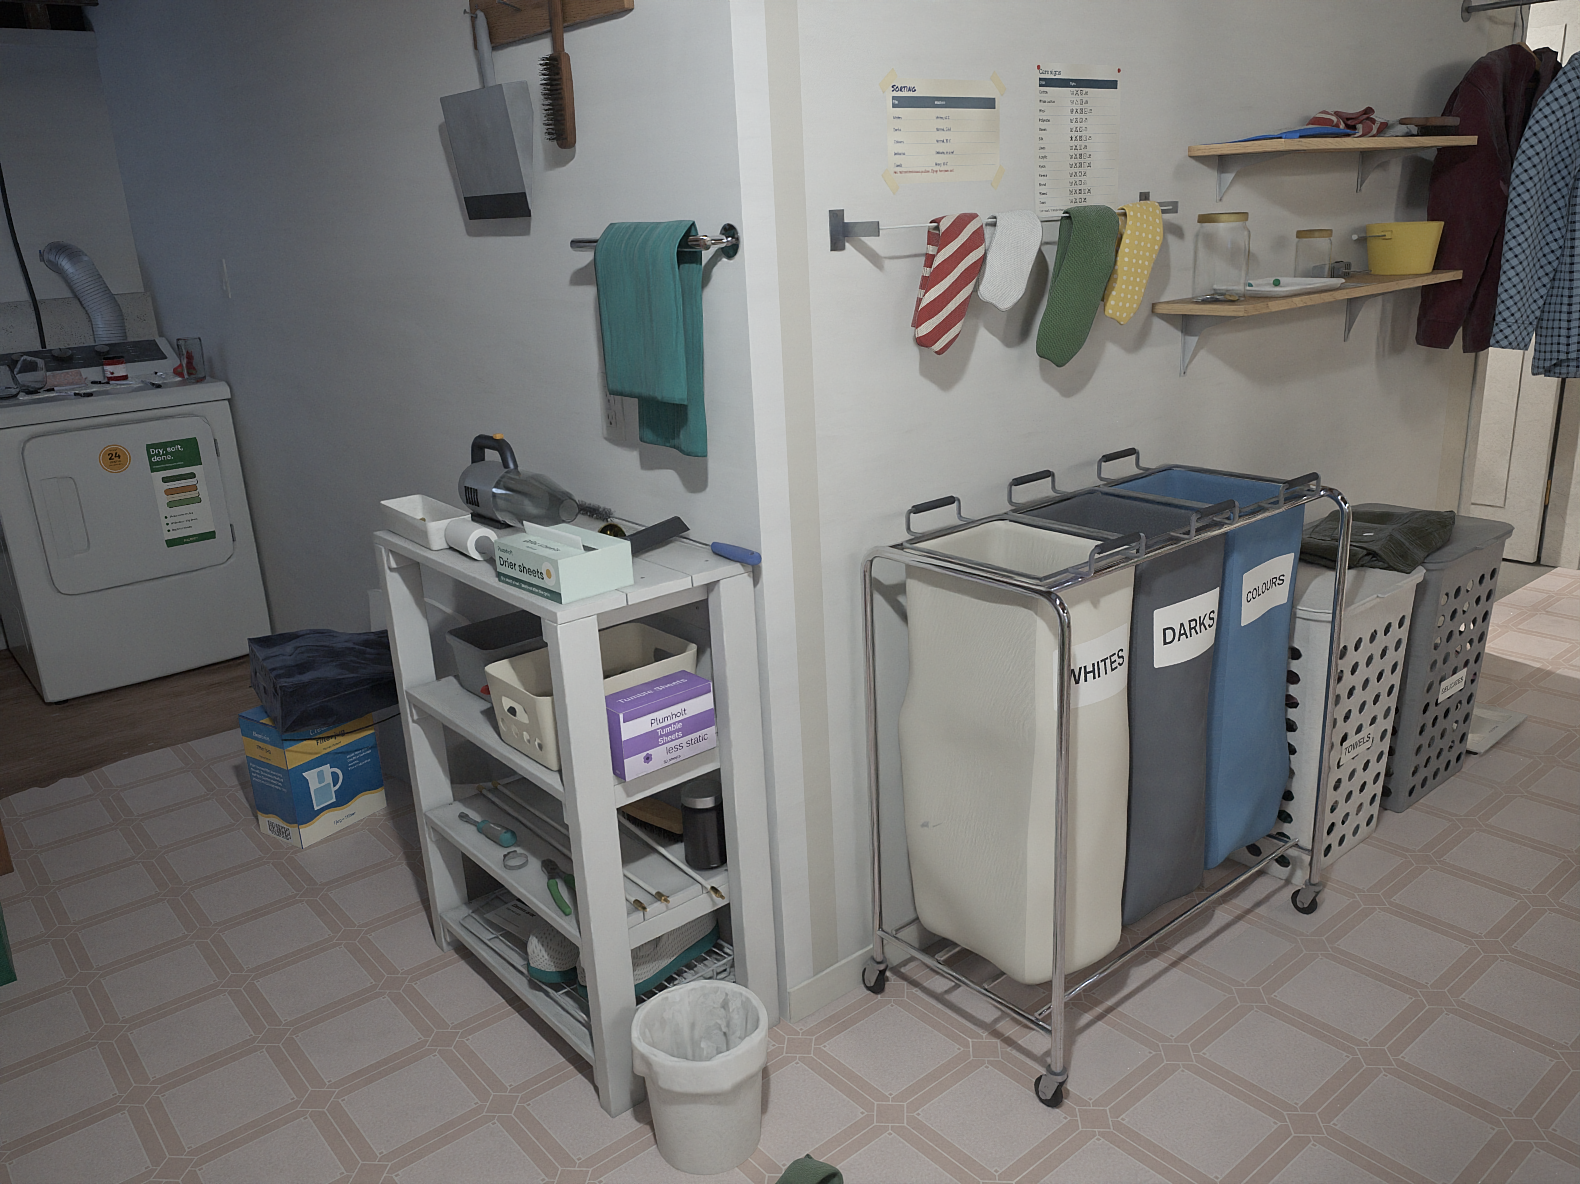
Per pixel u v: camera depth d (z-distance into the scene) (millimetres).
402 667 2226
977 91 1985
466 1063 2086
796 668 1986
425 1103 1996
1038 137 2101
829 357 1899
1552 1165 1756
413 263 2628
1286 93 2558
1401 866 2531
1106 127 2210
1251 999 2145
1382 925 2336
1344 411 2993
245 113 3220
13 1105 2041
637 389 1886
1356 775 2516
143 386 3854
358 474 3182
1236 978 2203
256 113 3157
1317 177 2701
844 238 1866
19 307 4167
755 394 1821
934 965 2057
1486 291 2914
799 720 2014
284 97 2983
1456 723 2915
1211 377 2590
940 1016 2143
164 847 2875
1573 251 2724
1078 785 1859
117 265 4401
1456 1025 2053
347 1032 2182
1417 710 2649
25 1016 2274
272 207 3225
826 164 1820
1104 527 2213
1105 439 2395
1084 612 1790
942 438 2098
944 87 1937
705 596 1897
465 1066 2078
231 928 2526
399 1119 1963
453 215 2433
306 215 3049
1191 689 1976
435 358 2652
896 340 1983
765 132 1738
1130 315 2216
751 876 2029
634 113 1885
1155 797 2010
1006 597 1779
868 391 1966
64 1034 2216
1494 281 2899
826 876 2131
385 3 2451
